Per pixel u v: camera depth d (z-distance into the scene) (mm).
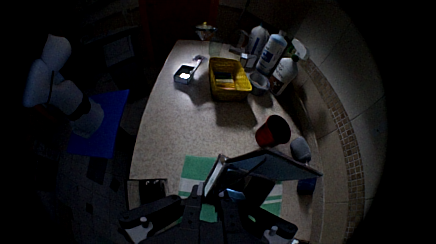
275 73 393
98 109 358
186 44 569
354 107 146
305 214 222
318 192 233
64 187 641
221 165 124
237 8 900
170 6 886
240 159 86
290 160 59
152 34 1228
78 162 879
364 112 109
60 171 713
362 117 118
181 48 539
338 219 111
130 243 153
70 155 878
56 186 576
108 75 1617
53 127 913
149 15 948
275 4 395
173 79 413
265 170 92
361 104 118
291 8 291
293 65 301
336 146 213
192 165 277
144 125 315
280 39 324
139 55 1524
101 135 346
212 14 1006
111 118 386
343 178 158
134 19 942
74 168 825
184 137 314
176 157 286
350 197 107
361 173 97
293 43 265
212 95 382
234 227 52
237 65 421
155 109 344
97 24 777
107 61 769
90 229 526
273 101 425
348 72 146
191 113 351
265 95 434
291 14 313
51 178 545
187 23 1138
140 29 1110
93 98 419
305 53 235
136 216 53
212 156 298
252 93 418
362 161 104
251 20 787
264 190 127
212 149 307
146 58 1602
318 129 302
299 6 234
